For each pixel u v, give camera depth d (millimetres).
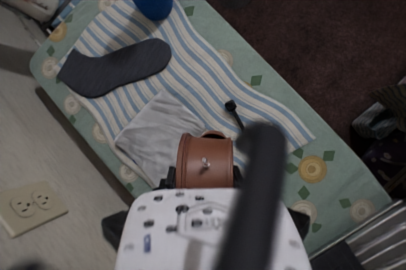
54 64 552
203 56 497
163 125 498
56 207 424
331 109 1307
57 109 663
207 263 120
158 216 156
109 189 591
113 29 527
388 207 435
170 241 135
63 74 538
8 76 590
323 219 467
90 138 539
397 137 1113
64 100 548
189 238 138
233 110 477
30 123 535
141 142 505
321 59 1313
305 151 471
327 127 466
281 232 144
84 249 414
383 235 418
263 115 480
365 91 1279
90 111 536
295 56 1333
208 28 497
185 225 148
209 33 497
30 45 802
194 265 119
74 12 543
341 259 417
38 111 589
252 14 1366
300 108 472
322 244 467
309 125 470
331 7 1300
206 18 498
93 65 527
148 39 510
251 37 1368
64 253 378
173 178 234
